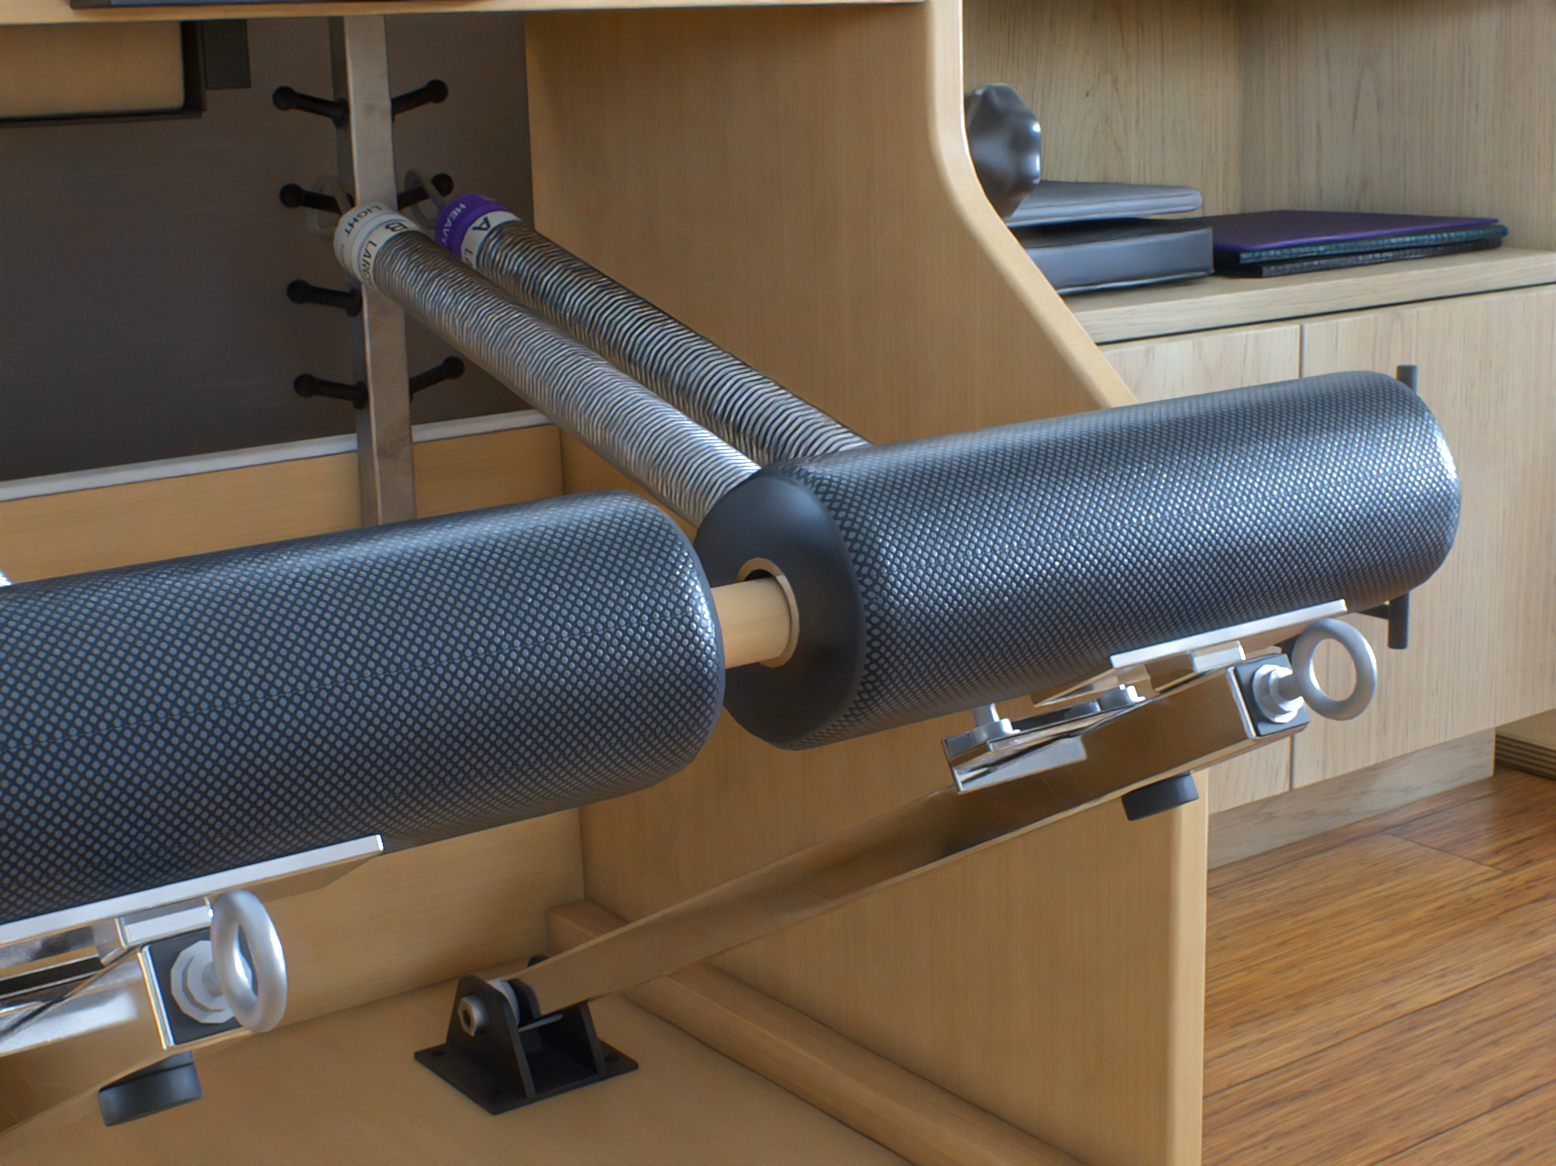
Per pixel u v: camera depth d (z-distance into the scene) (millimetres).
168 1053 486
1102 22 1609
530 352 924
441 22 1340
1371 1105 1139
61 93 1051
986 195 1022
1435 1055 1192
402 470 1131
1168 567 655
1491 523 1460
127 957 496
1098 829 911
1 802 467
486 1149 1032
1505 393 1446
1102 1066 932
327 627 514
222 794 495
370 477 1128
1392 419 721
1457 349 1410
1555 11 1475
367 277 1027
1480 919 1370
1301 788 1503
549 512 566
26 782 469
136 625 494
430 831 545
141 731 484
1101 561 640
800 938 1097
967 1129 982
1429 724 1458
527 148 1388
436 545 542
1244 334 1296
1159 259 1331
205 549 1099
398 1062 1123
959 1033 1007
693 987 1138
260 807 502
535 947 1250
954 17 923
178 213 1267
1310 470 692
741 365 925
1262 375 1311
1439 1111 1131
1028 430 657
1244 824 1476
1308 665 665
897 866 823
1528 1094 1145
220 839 500
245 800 499
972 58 1546
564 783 556
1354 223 1518
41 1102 570
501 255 1034
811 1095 1063
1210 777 1343
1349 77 1619
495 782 540
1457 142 1553
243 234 1291
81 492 1058
